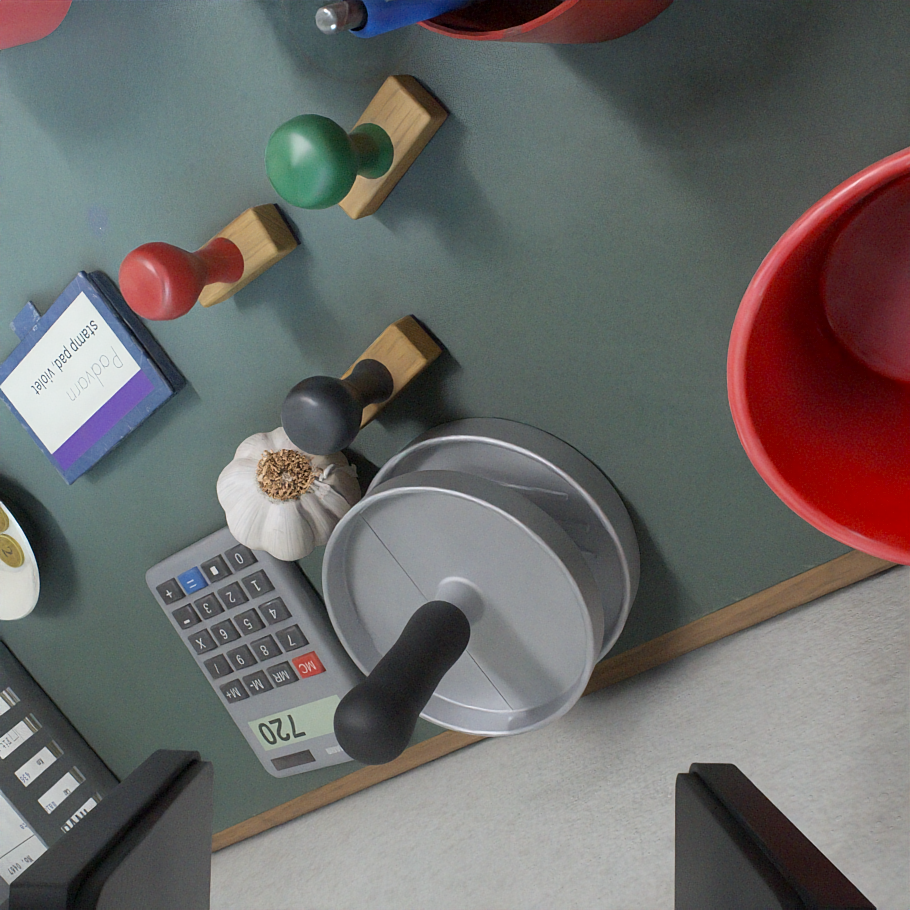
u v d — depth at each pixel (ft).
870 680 0.905
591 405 1.092
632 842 0.947
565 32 0.726
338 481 1.195
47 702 1.934
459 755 1.498
